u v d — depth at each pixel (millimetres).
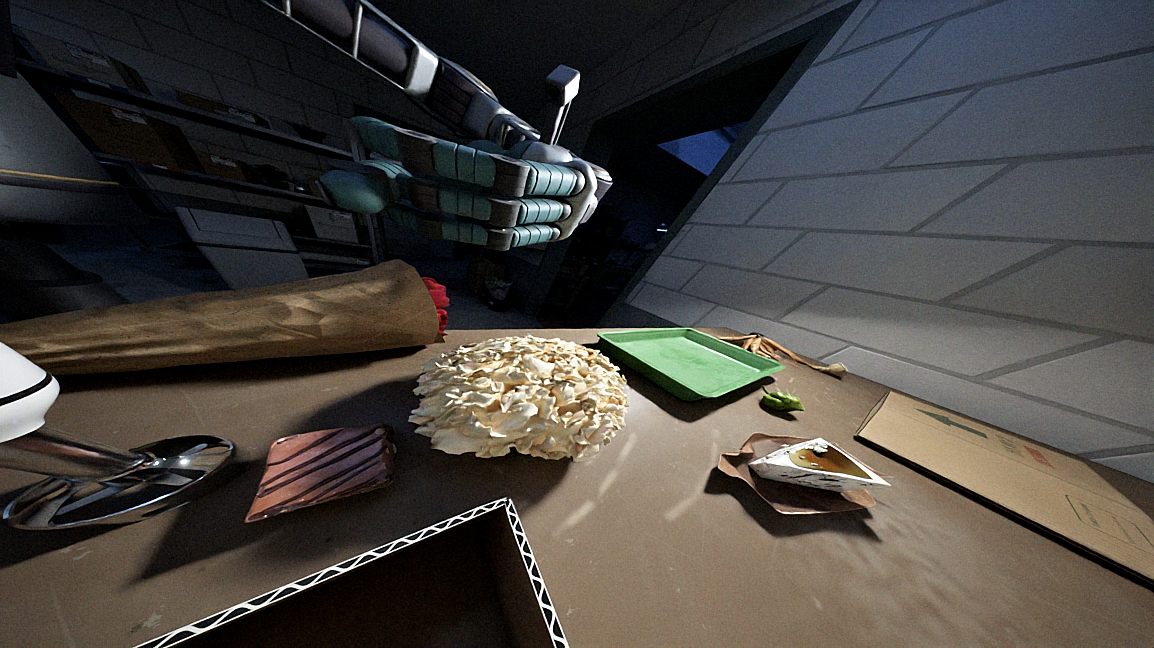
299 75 1631
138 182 1722
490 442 150
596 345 444
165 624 91
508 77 1568
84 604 92
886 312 571
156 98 1272
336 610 100
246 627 92
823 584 148
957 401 503
